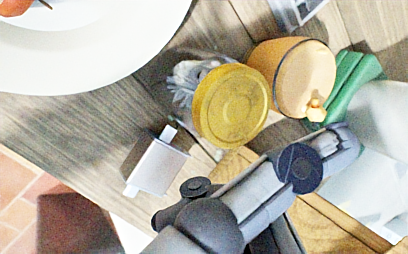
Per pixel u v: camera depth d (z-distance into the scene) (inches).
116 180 12.45
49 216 40.97
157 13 10.21
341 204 24.14
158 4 10.15
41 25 9.26
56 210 42.68
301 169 3.85
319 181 3.90
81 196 47.76
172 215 4.79
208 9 11.73
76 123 10.89
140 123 12.07
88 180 11.88
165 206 14.13
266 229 4.00
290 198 3.79
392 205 28.67
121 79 11.10
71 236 37.65
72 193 48.19
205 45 12.21
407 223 31.90
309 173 3.86
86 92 10.68
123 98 11.38
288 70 10.90
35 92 9.16
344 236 9.45
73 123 10.84
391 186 27.21
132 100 11.58
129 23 10.02
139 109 11.84
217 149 14.40
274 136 15.91
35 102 10.03
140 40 10.23
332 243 9.55
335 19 15.04
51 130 10.58
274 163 3.87
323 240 9.77
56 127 10.62
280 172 3.78
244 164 13.60
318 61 11.45
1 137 9.92
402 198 29.08
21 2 7.42
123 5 10.04
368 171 24.40
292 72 11.03
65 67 9.47
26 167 43.96
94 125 11.23
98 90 10.85
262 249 3.81
